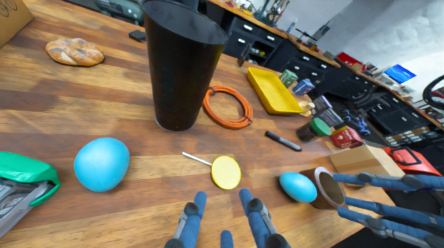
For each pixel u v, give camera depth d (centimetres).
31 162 13.7
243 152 30.2
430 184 14.6
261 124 39.2
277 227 23.1
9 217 12.5
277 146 36.0
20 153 16.5
